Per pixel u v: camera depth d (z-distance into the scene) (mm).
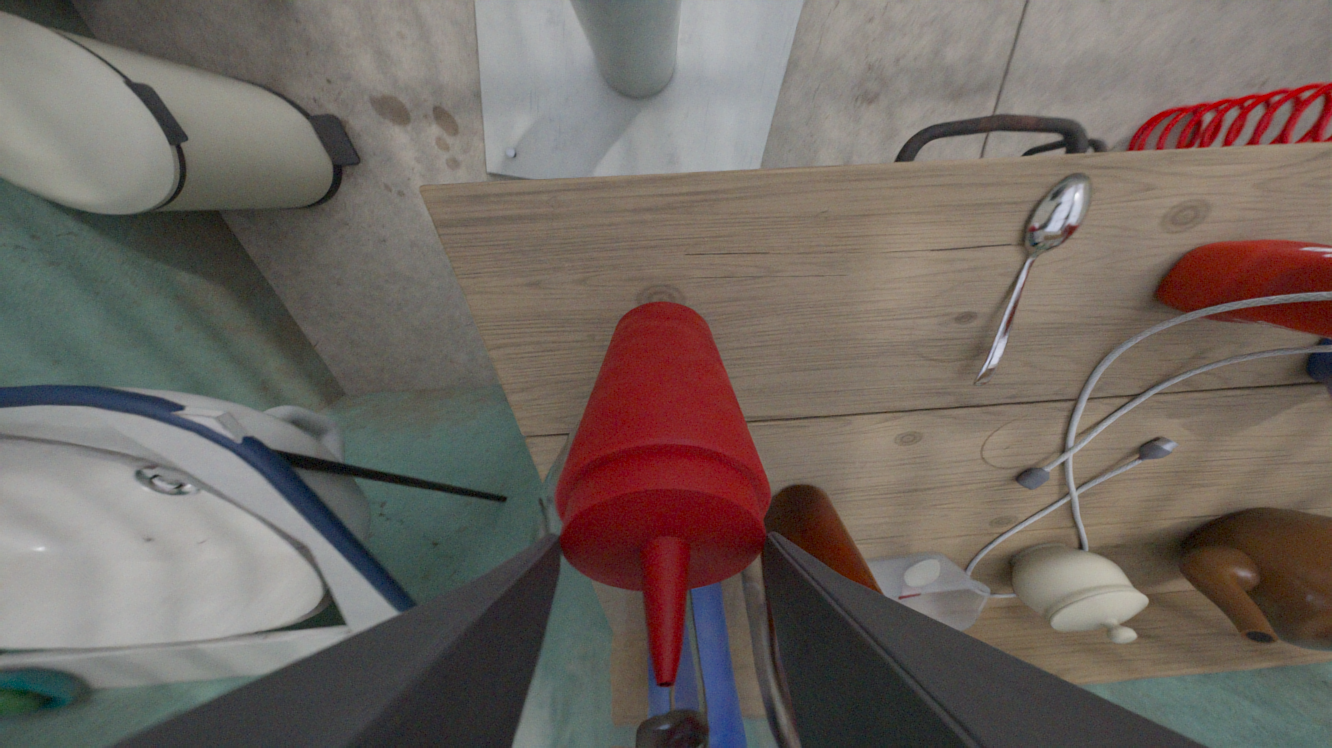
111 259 711
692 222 211
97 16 709
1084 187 207
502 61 769
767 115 846
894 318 252
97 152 533
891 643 54
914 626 58
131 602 446
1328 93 717
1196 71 861
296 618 402
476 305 229
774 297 239
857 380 278
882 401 290
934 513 370
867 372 274
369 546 639
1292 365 296
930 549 404
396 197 899
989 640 450
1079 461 342
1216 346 281
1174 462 351
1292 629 342
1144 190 217
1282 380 303
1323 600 326
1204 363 289
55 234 648
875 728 52
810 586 73
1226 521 396
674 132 853
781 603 87
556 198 201
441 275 1003
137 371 728
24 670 414
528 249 214
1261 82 881
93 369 674
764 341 255
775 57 792
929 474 339
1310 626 333
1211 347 281
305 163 772
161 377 761
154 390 349
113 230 717
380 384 1169
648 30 499
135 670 439
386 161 859
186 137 551
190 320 817
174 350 786
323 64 764
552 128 835
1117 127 913
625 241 215
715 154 881
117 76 512
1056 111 887
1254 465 360
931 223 220
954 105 868
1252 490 382
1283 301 195
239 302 914
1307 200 226
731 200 207
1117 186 215
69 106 504
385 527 676
